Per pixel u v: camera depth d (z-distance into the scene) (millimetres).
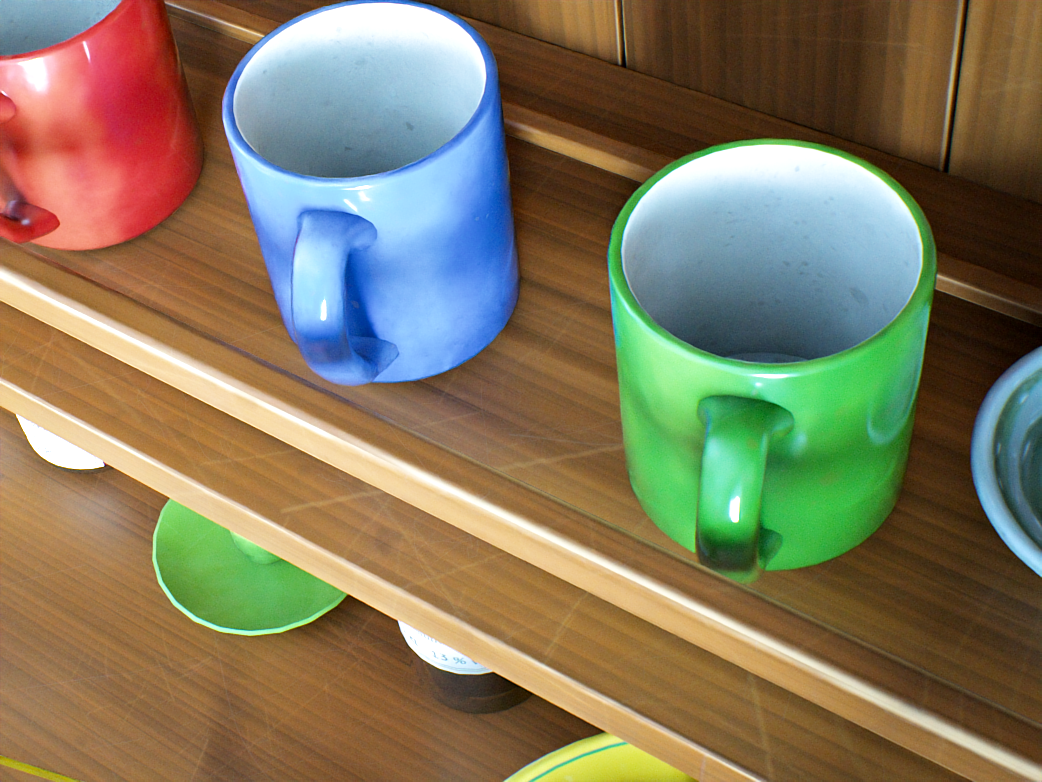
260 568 959
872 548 496
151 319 513
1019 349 529
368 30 554
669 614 425
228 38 698
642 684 483
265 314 599
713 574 423
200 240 628
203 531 983
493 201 529
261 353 588
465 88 550
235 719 906
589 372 556
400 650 914
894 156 590
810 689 408
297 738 892
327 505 543
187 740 904
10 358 610
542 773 756
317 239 498
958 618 476
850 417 442
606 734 759
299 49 554
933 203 572
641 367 458
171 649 942
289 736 894
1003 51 532
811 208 486
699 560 445
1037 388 499
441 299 537
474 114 506
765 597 416
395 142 589
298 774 879
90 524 1006
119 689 932
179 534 983
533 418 549
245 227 628
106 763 905
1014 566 483
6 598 984
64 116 582
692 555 506
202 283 615
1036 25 518
